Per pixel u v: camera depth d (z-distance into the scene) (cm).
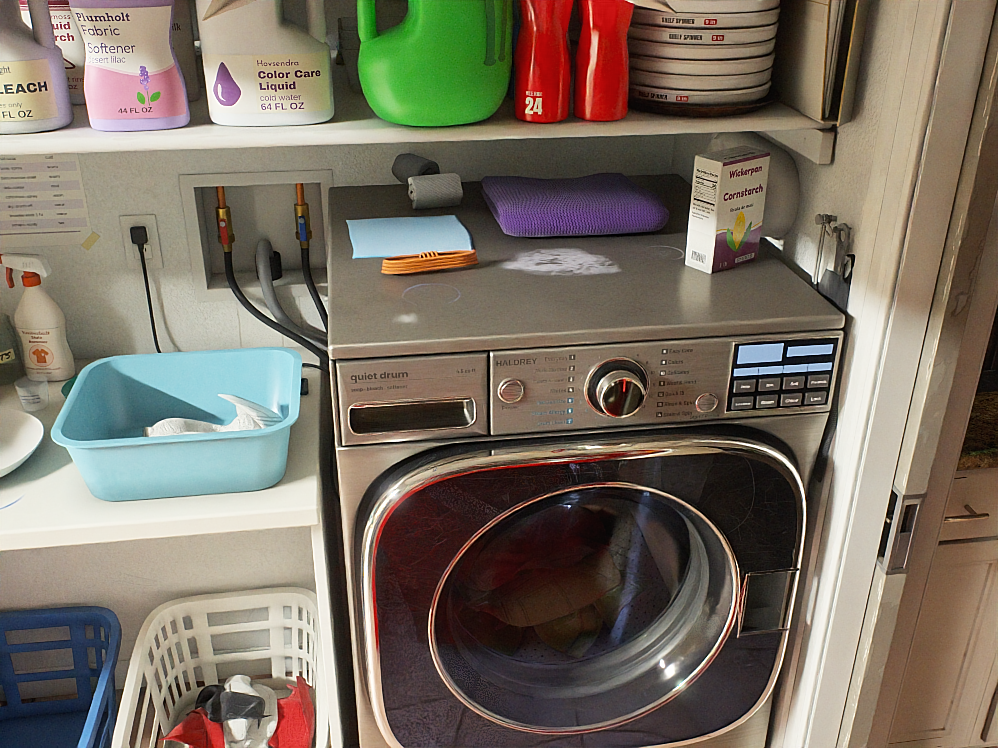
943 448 137.7
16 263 189.2
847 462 139.3
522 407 130.5
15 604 233.3
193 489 161.2
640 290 139.6
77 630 233.9
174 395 182.2
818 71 133.6
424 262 143.5
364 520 135.8
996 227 123.4
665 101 136.5
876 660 150.6
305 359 208.7
